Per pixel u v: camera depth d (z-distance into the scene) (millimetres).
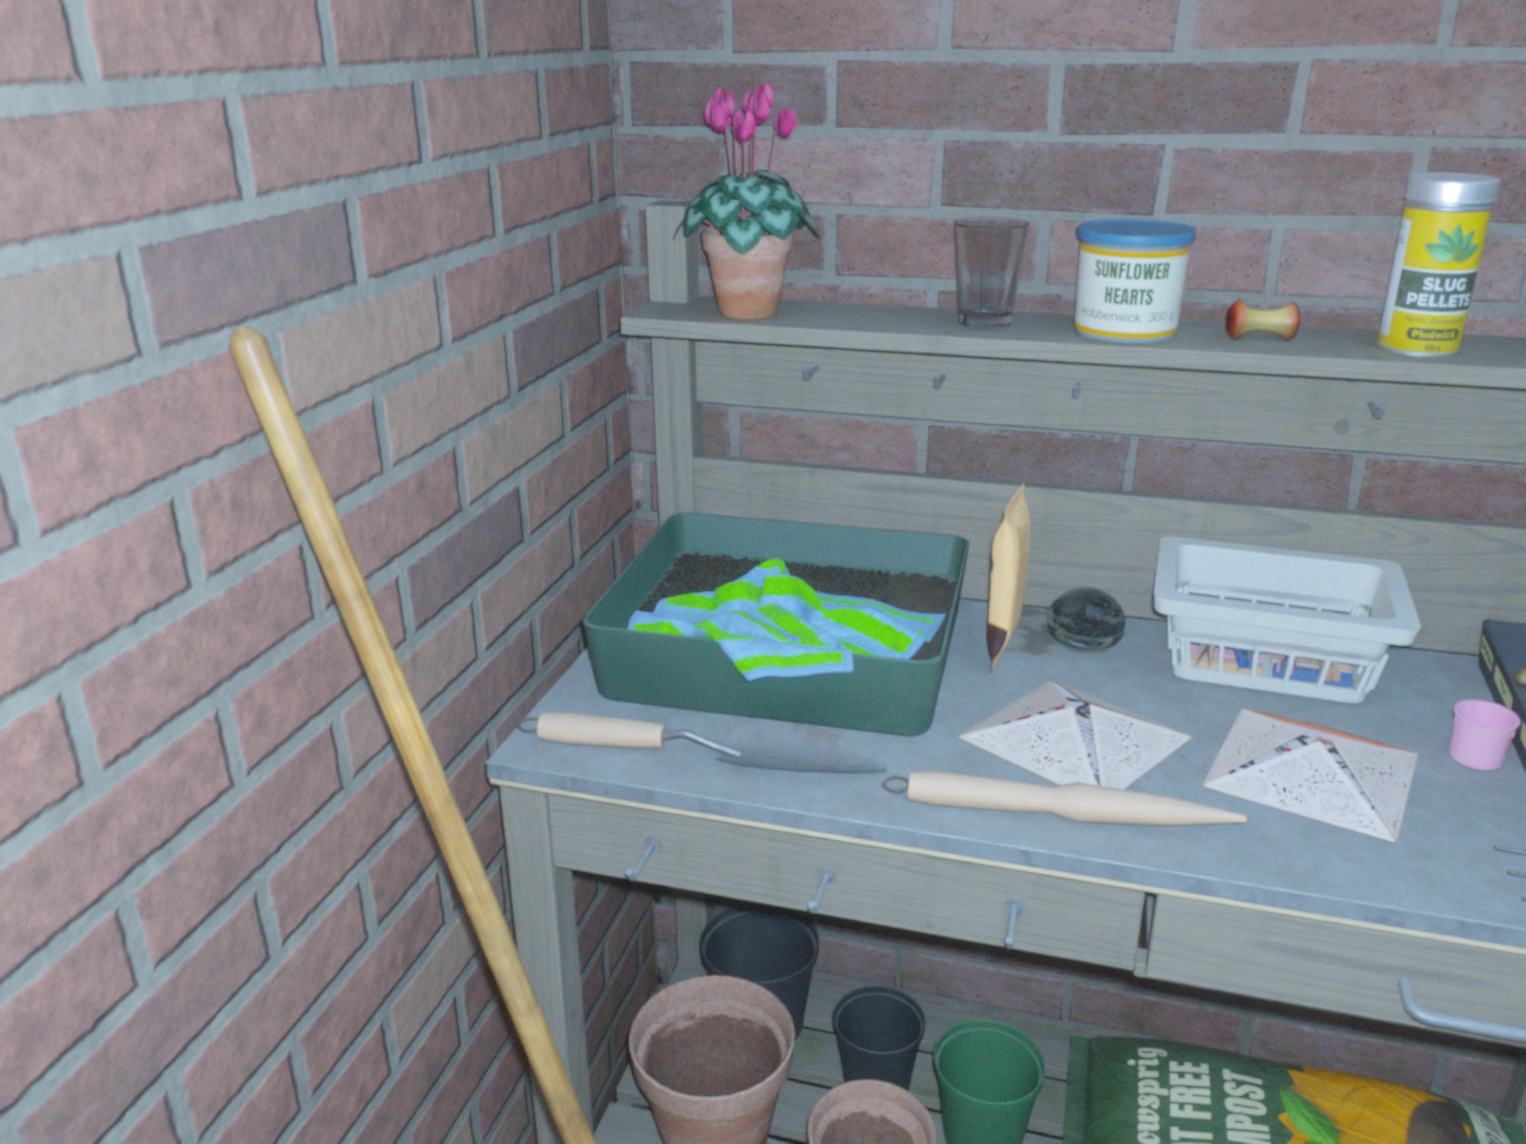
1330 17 1133
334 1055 1009
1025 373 1300
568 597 1370
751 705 1151
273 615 872
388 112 944
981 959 1660
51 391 670
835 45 1256
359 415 948
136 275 719
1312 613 1134
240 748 853
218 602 816
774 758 1093
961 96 1244
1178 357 1151
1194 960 983
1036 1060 1426
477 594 1163
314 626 920
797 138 1304
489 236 1114
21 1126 704
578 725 1110
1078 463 1356
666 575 1366
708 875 1106
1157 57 1184
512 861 1158
